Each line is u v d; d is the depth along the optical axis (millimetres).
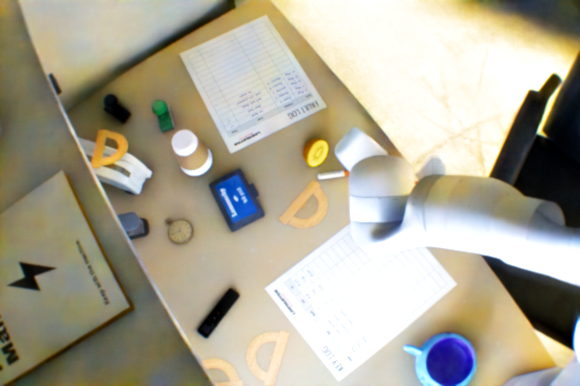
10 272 474
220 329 1020
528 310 1283
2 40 591
